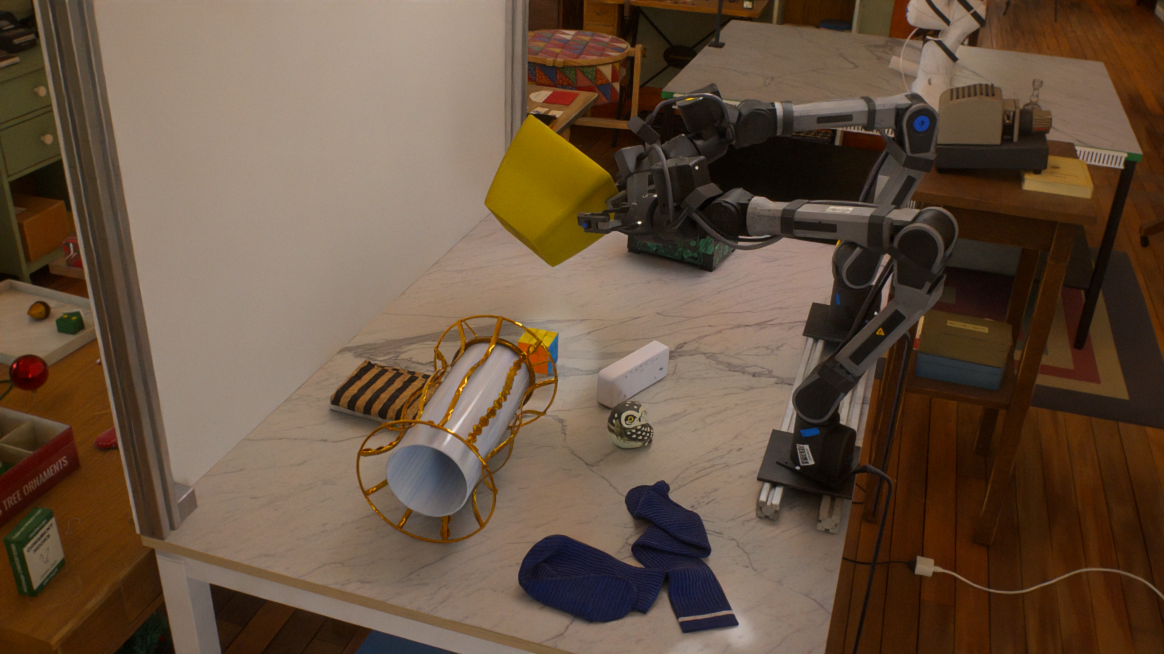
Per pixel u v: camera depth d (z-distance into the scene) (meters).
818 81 4.050
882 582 2.689
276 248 1.676
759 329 2.068
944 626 2.557
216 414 1.598
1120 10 9.476
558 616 1.364
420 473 1.525
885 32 5.350
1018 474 3.121
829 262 2.356
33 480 1.688
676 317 2.099
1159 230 4.627
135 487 1.429
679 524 1.506
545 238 1.797
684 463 1.669
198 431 1.562
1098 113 3.833
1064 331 3.921
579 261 2.312
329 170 1.788
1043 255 3.963
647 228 1.591
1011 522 2.920
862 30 5.379
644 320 2.083
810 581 1.439
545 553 1.429
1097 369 3.679
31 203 3.950
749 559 1.474
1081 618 2.594
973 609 2.612
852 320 1.985
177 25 1.357
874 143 5.591
